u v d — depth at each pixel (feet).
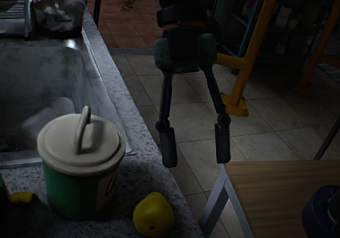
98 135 1.658
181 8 0.905
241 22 9.297
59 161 1.492
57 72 3.435
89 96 2.867
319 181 2.423
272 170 2.423
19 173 1.923
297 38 11.548
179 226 1.871
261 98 9.003
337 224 1.857
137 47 9.964
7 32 3.147
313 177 2.448
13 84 3.307
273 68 10.833
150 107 7.591
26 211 1.725
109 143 1.633
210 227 2.754
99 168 1.517
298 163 2.551
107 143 1.629
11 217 1.670
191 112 7.764
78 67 3.285
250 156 6.905
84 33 3.618
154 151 2.341
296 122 8.387
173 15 0.912
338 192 1.927
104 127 1.721
